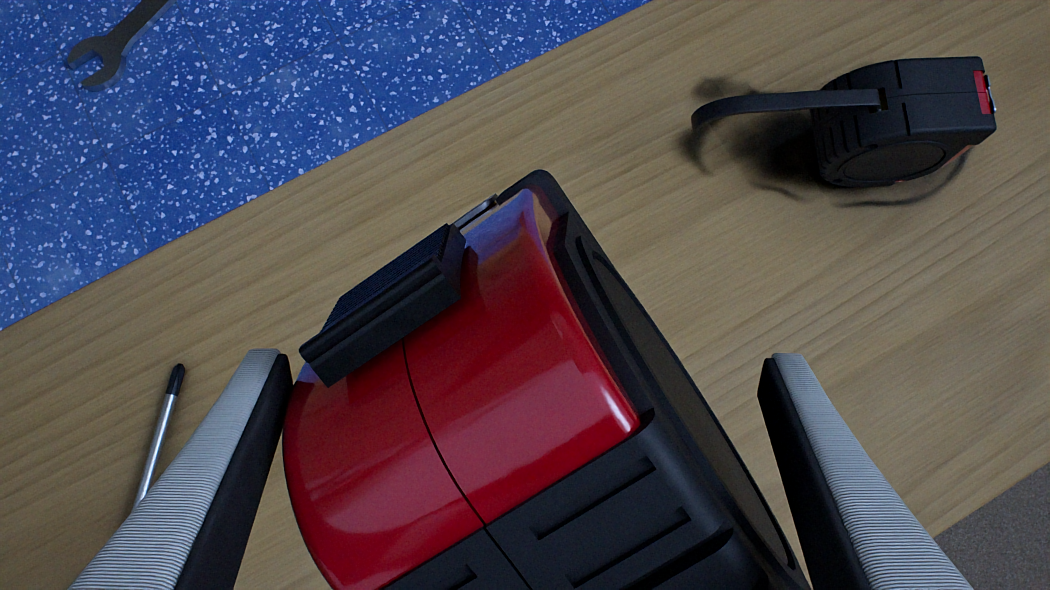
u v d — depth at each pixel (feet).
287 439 0.297
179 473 0.267
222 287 1.416
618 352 0.275
